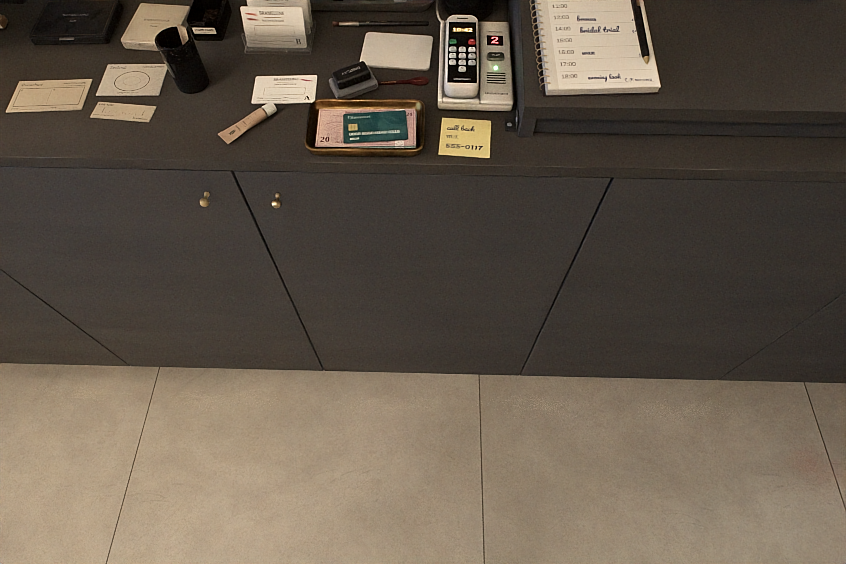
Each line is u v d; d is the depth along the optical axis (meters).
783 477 1.380
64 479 1.382
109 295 1.077
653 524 1.328
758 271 0.932
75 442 1.427
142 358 1.385
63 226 0.867
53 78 0.794
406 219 0.826
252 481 1.379
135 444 1.424
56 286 1.049
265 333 1.223
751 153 0.721
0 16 0.836
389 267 0.953
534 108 0.690
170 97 0.774
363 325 1.171
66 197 0.800
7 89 0.783
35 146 0.730
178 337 1.257
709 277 0.954
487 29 0.811
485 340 1.226
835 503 1.350
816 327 1.121
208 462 1.402
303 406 1.472
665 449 1.415
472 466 1.395
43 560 1.293
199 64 0.753
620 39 0.703
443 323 1.152
